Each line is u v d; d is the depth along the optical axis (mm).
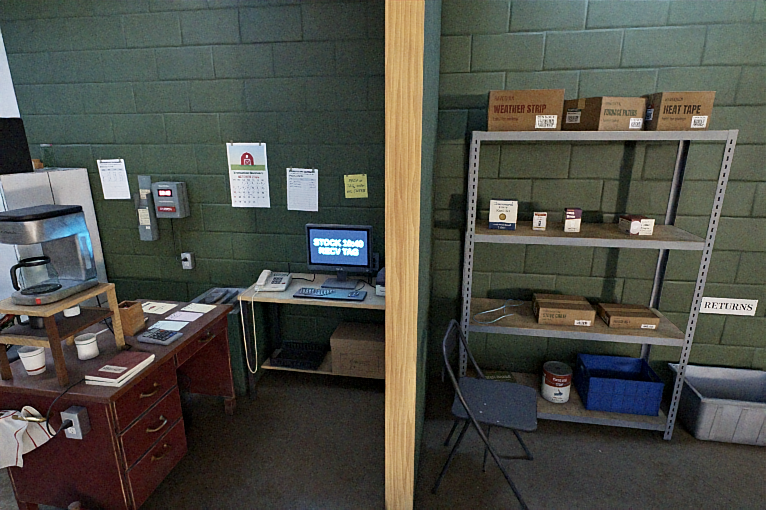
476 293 2887
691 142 2426
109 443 1732
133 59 2854
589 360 2783
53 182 2873
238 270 3153
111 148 3060
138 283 3339
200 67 2791
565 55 2416
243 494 2098
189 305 2535
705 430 2436
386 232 1606
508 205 2388
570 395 2715
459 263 2853
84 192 3116
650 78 2376
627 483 2157
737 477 2192
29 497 1910
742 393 2669
